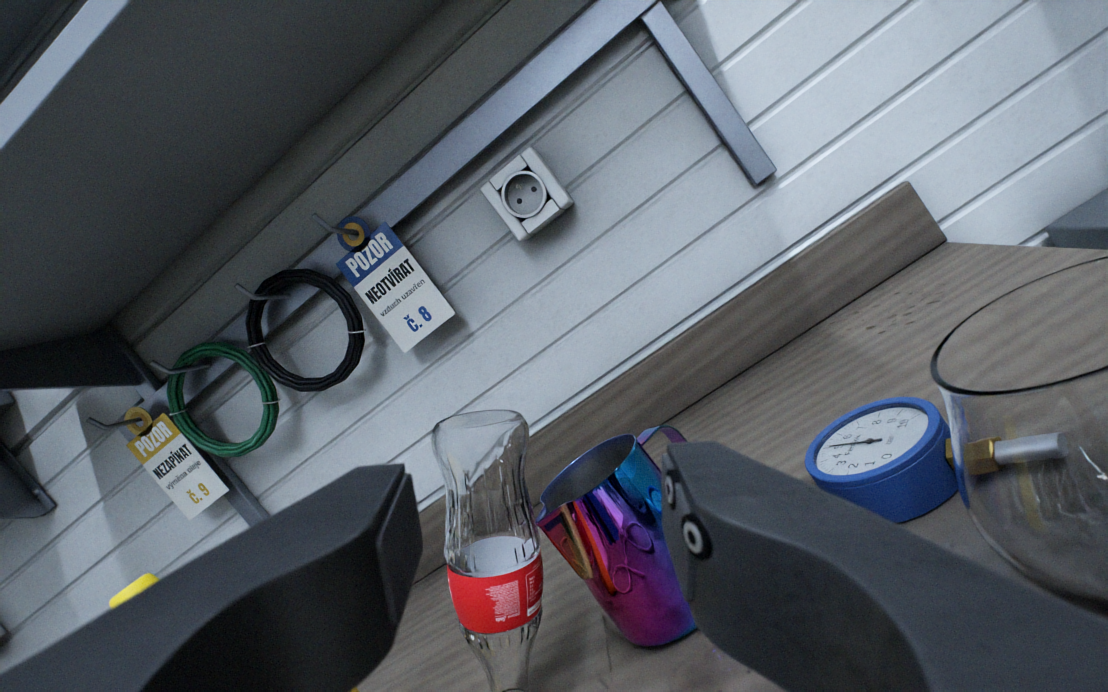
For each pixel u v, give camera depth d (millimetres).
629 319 615
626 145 581
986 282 418
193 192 568
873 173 553
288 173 635
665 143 574
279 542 75
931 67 528
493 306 634
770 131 558
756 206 574
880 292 538
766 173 553
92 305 631
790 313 573
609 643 333
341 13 480
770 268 585
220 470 712
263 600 67
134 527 767
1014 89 522
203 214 616
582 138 584
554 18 564
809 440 386
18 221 446
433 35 583
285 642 70
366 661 79
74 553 791
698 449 94
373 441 690
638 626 295
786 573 69
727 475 85
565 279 616
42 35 644
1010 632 52
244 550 74
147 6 357
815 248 557
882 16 525
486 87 587
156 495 751
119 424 663
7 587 822
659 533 290
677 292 602
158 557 772
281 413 700
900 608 56
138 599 65
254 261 663
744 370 592
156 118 446
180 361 650
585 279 613
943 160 542
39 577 809
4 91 663
